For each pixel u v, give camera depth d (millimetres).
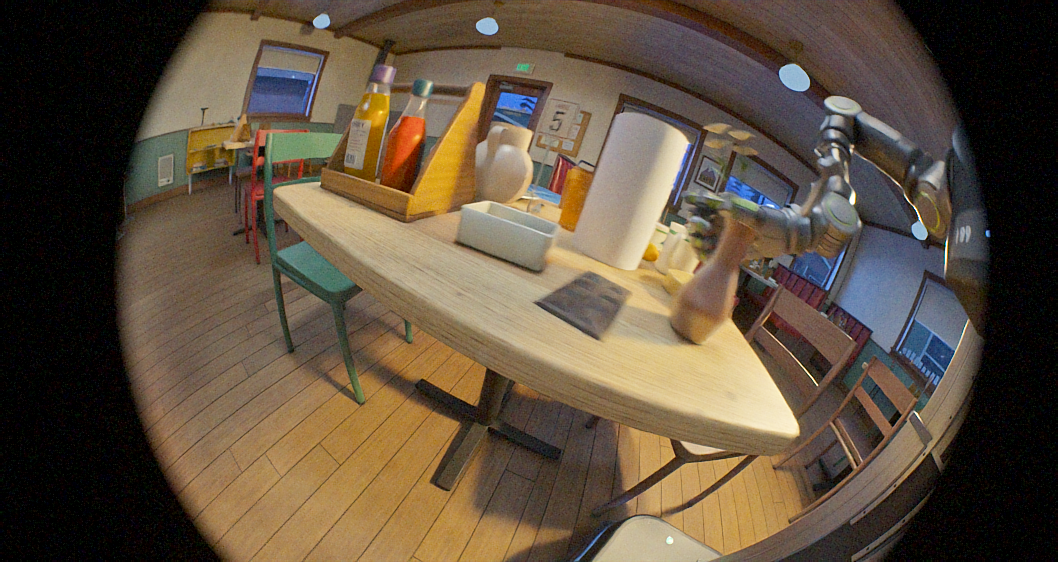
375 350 868
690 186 2968
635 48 2087
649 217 352
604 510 519
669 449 865
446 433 693
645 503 608
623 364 164
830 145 190
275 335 614
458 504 482
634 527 366
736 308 3123
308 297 899
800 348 1998
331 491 321
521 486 604
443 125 3583
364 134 261
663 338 217
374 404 660
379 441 553
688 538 324
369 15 1601
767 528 403
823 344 415
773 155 2427
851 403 1451
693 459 397
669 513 565
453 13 1931
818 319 462
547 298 209
